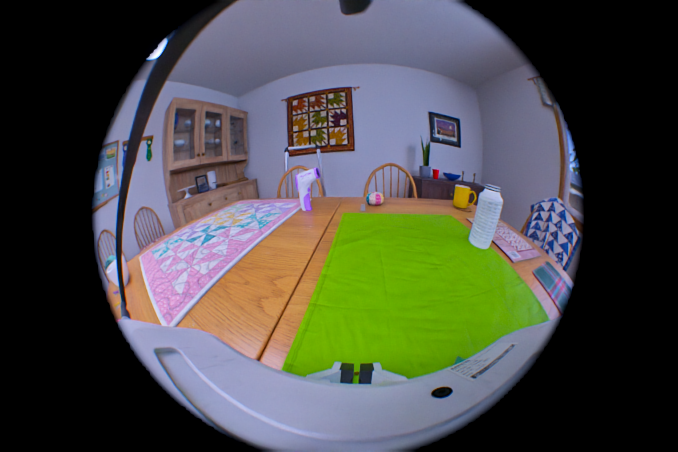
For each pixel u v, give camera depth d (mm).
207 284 159
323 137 1615
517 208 713
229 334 96
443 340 85
